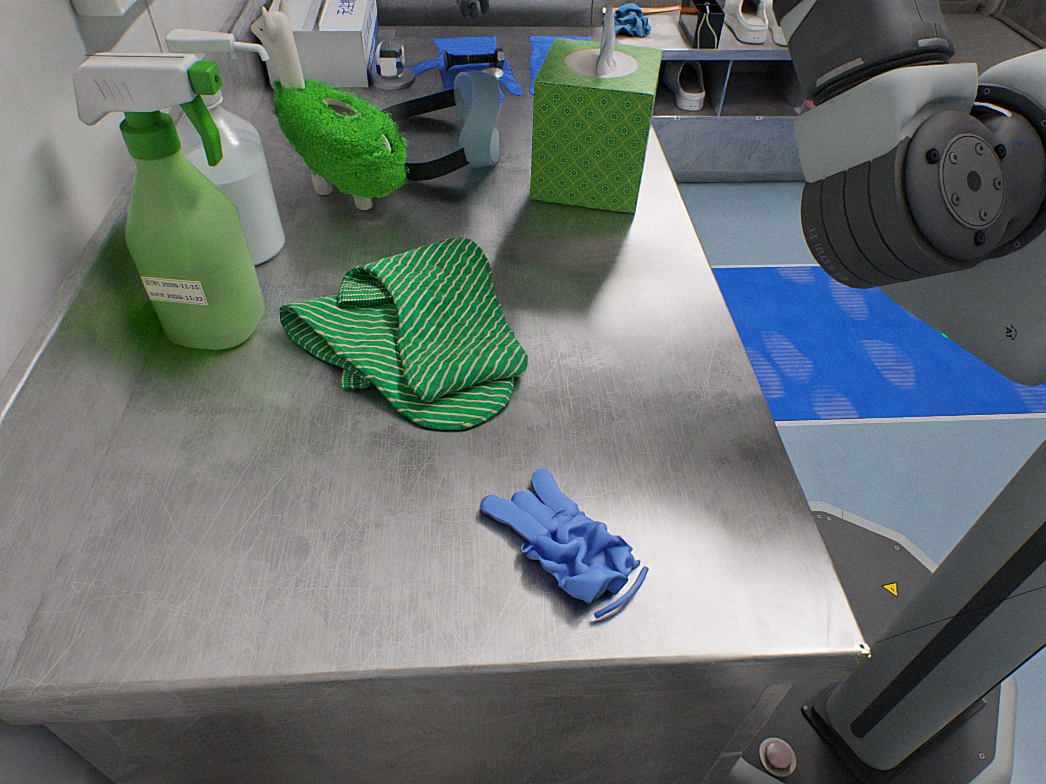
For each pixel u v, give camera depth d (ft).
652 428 1.760
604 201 2.422
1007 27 11.836
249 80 2.829
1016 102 1.552
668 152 7.693
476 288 2.091
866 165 1.485
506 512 1.538
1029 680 4.187
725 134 7.586
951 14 12.211
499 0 3.679
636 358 1.935
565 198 2.444
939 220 1.415
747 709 1.635
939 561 4.730
